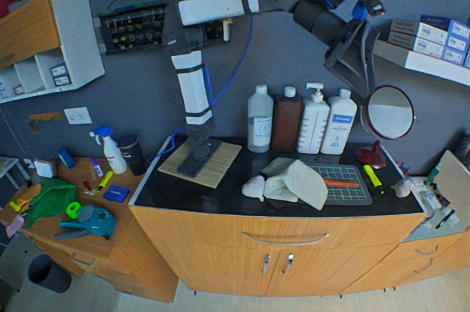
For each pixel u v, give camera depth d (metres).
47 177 0.776
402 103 0.545
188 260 0.735
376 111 0.562
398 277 0.860
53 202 0.655
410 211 0.479
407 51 0.357
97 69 0.620
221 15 0.365
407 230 0.529
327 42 0.312
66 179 0.801
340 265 0.698
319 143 0.676
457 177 0.655
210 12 0.365
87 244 0.555
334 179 0.595
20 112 0.799
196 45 0.434
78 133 0.869
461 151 0.660
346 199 0.530
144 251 0.774
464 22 0.410
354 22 0.253
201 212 0.513
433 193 0.754
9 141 0.958
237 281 0.862
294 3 0.299
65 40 0.448
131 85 0.703
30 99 0.746
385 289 1.006
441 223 0.571
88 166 0.881
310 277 0.790
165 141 0.783
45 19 0.373
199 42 0.462
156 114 0.780
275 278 0.805
